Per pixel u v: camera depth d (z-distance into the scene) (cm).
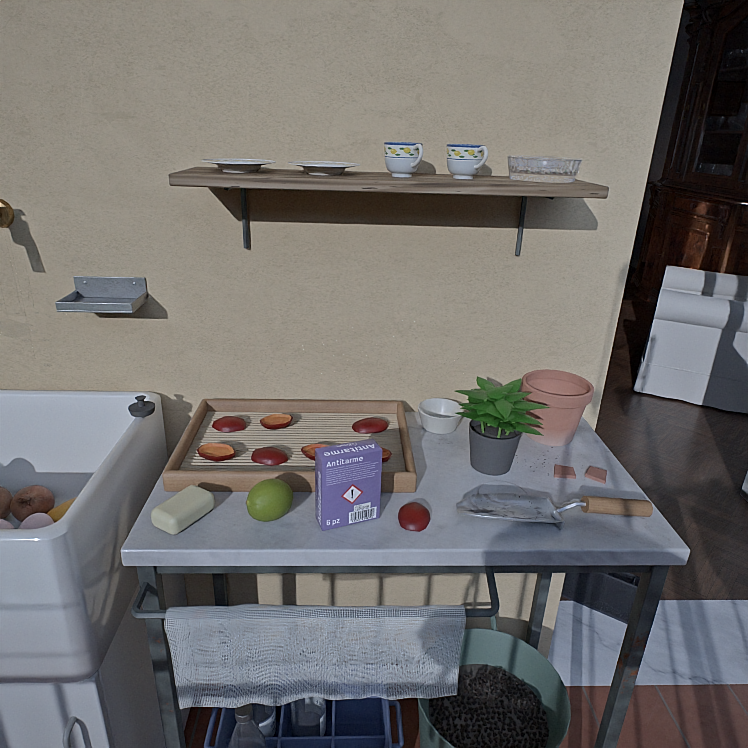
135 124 96.7
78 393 113.3
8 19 90.2
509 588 139.6
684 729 143.4
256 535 81.7
